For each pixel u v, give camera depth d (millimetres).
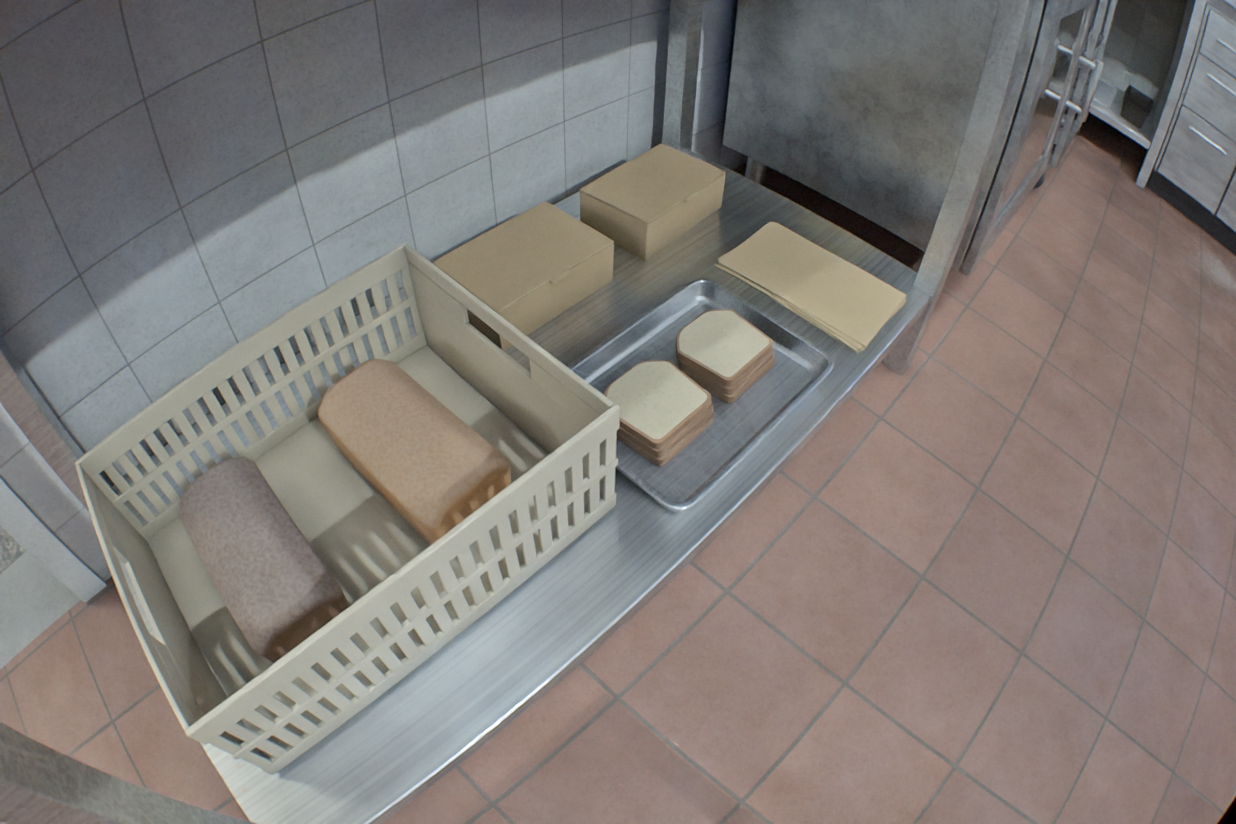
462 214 1002
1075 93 1286
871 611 820
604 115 1098
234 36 571
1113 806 573
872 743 699
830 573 860
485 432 769
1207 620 736
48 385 597
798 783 673
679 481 741
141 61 501
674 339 882
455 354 801
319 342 724
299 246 812
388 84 768
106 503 558
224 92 605
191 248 685
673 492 732
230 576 535
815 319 911
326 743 536
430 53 784
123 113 519
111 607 768
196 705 435
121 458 576
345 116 750
